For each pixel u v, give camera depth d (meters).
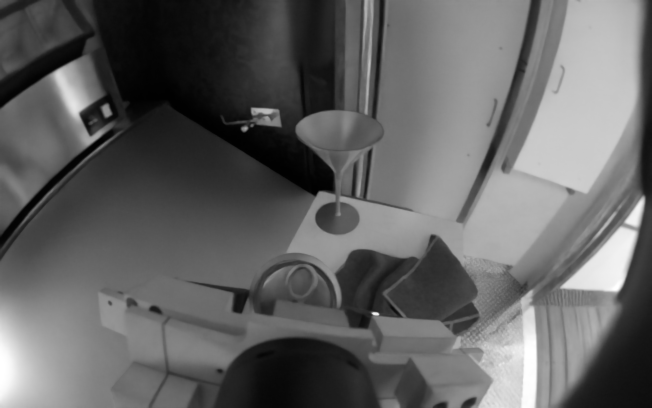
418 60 0.870
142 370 0.072
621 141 0.566
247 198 0.415
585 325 1.038
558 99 0.597
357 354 0.082
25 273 0.185
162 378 0.073
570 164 0.720
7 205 0.180
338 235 0.412
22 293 0.171
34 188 0.224
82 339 0.199
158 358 0.076
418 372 0.075
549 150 0.734
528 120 0.737
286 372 0.061
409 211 0.446
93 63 0.263
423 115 1.032
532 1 1.242
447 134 1.050
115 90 0.325
